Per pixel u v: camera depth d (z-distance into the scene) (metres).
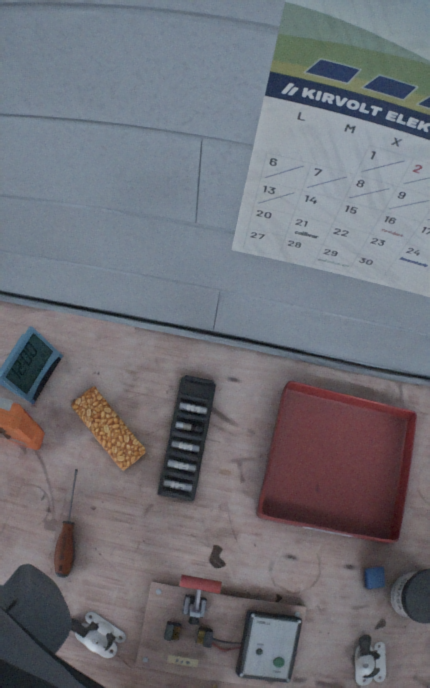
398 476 0.745
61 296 0.785
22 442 0.692
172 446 0.729
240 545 0.701
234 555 0.695
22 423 0.625
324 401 0.778
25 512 0.693
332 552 0.705
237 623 0.651
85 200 0.551
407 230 0.494
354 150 0.414
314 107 0.380
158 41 0.347
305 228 0.528
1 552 0.669
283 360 0.800
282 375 0.791
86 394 0.745
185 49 0.351
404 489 0.714
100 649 0.628
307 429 0.761
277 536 0.708
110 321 0.792
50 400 0.752
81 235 0.618
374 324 0.689
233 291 0.680
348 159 0.425
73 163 0.495
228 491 0.726
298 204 0.495
